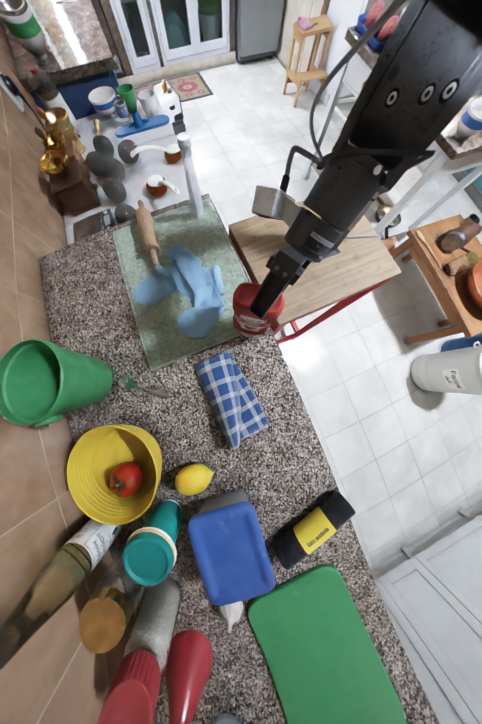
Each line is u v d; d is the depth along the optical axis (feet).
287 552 0.974
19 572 0.670
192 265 1.398
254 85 6.113
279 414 1.265
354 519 3.605
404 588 2.797
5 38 2.076
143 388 1.260
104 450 1.162
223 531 0.925
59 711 0.664
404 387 4.114
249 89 6.059
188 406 1.273
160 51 5.593
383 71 0.306
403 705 0.943
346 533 1.119
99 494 1.022
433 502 3.630
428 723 0.937
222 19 5.428
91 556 0.755
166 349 1.329
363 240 1.519
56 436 1.125
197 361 1.328
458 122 2.067
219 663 0.966
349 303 2.111
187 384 1.300
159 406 1.272
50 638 0.680
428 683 2.094
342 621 0.981
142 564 0.782
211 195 5.054
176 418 1.259
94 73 2.118
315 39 5.109
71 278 1.447
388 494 3.689
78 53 2.068
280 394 1.289
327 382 4.140
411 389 4.105
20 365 0.927
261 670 0.960
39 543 0.774
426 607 2.519
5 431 0.847
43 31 2.138
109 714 0.628
